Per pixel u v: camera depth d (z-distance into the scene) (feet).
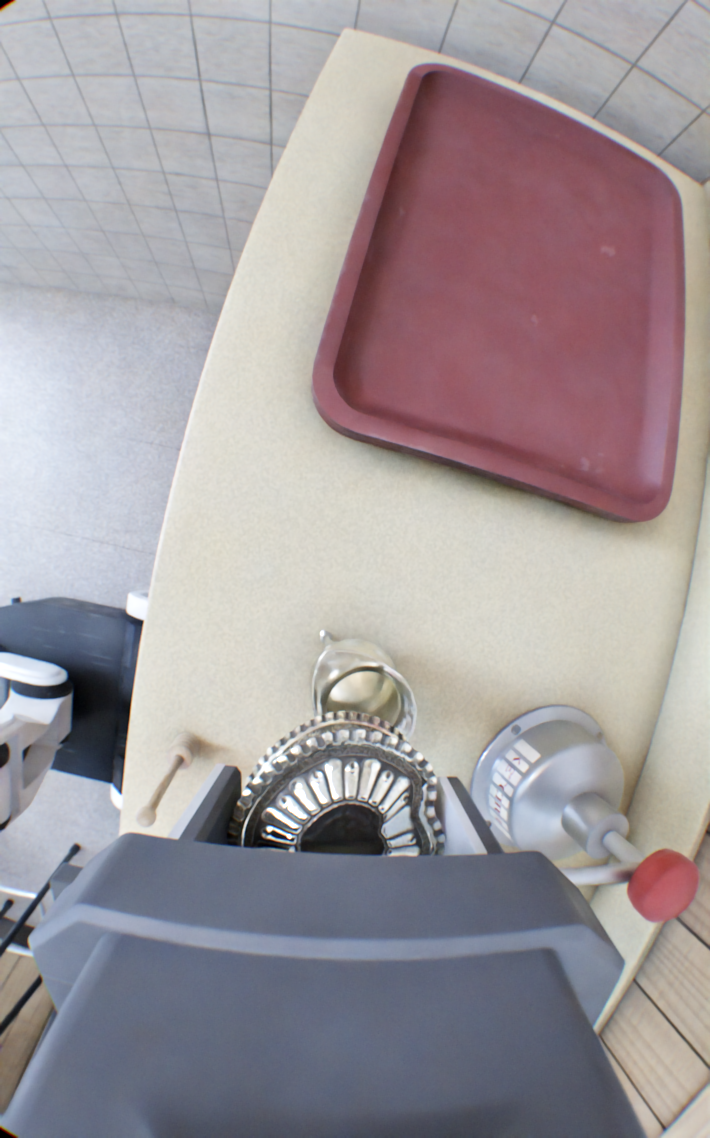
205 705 1.058
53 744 2.594
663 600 1.269
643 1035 0.875
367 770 0.404
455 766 1.173
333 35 1.126
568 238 1.100
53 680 2.733
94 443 3.648
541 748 1.085
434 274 1.038
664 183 1.103
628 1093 0.788
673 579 1.273
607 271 1.125
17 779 1.992
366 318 1.008
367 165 1.060
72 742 3.198
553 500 1.187
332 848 0.377
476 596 1.160
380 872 0.250
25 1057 2.135
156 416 3.734
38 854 3.656
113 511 3.708
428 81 0.972
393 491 1.112
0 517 3.517
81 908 0.186
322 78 1.019
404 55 1.056
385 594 1.120
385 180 0.947
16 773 1.991
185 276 3.191
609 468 1.141
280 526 1.071
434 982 0.175
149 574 3.787
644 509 1.099
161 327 3.694
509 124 1.058
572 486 1.058
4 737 1.847
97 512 3.683
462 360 1.059
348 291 0.947
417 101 0.965
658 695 1.284
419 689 1.145
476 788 1.171
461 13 0.953
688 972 0.861
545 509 1.184
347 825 0.382
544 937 0.197
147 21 1.024
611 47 0.919
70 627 3.172
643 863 0.721
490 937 0.198
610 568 1.228
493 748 1.173
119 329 3.626
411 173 1.014
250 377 1.043
